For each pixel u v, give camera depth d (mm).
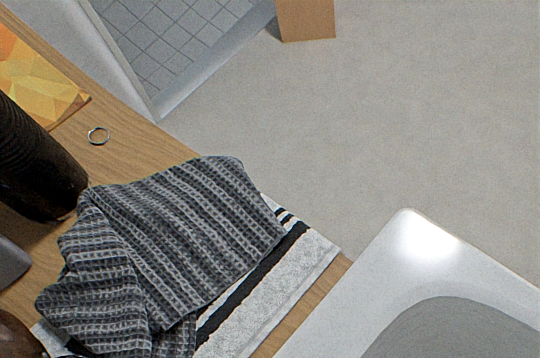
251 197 478
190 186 494
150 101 1472
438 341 514
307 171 1469
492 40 1639
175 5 1705
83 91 553
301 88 1581
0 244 441
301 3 1528
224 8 1707
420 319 461
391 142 1499
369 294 422
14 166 427
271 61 1625
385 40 1649
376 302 420
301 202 1434
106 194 479
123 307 432
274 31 1672
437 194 1434
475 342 494
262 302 461
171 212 470
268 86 1587
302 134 1516
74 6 703
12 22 575
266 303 461
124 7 1695
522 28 1650
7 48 563
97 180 516
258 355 448
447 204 1422
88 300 441
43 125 537
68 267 474
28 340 420
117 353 418
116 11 1687
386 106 1548
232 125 1535
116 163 523
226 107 1561
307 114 1542
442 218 1407
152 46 1652
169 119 1551
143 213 464
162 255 456
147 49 1648
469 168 1463
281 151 1495
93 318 433
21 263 468
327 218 1415
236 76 1606
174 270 456
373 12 1693
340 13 1694
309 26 1603
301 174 1466
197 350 446
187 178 499
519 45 1628
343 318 415
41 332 455
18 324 425
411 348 511
